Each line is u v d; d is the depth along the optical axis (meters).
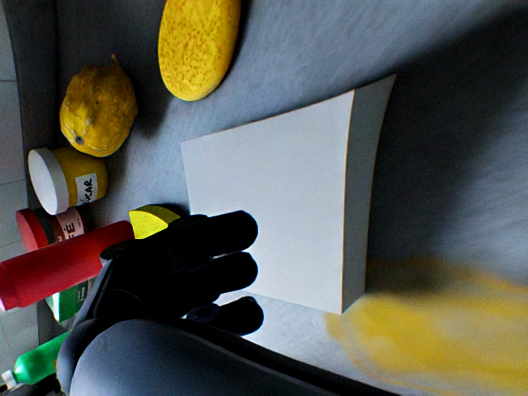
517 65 0.136
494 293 0.155
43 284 0.313
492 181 0.144
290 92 0.180
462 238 0.152
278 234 0.186
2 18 0.325
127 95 0.260
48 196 0.360
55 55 0.363
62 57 0.360
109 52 0.291
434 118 0.146
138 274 0.083
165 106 0.261
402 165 0.155
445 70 0.143
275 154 0.169
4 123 0.398
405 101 0.150
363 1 0.153
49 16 0.335
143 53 0.258
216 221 0.105
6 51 0.342
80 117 0.255
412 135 0.151
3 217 0.529
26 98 0.381
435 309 0.168
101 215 0.435
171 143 0.271
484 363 0.168
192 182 0.226
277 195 0.177
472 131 0.142
